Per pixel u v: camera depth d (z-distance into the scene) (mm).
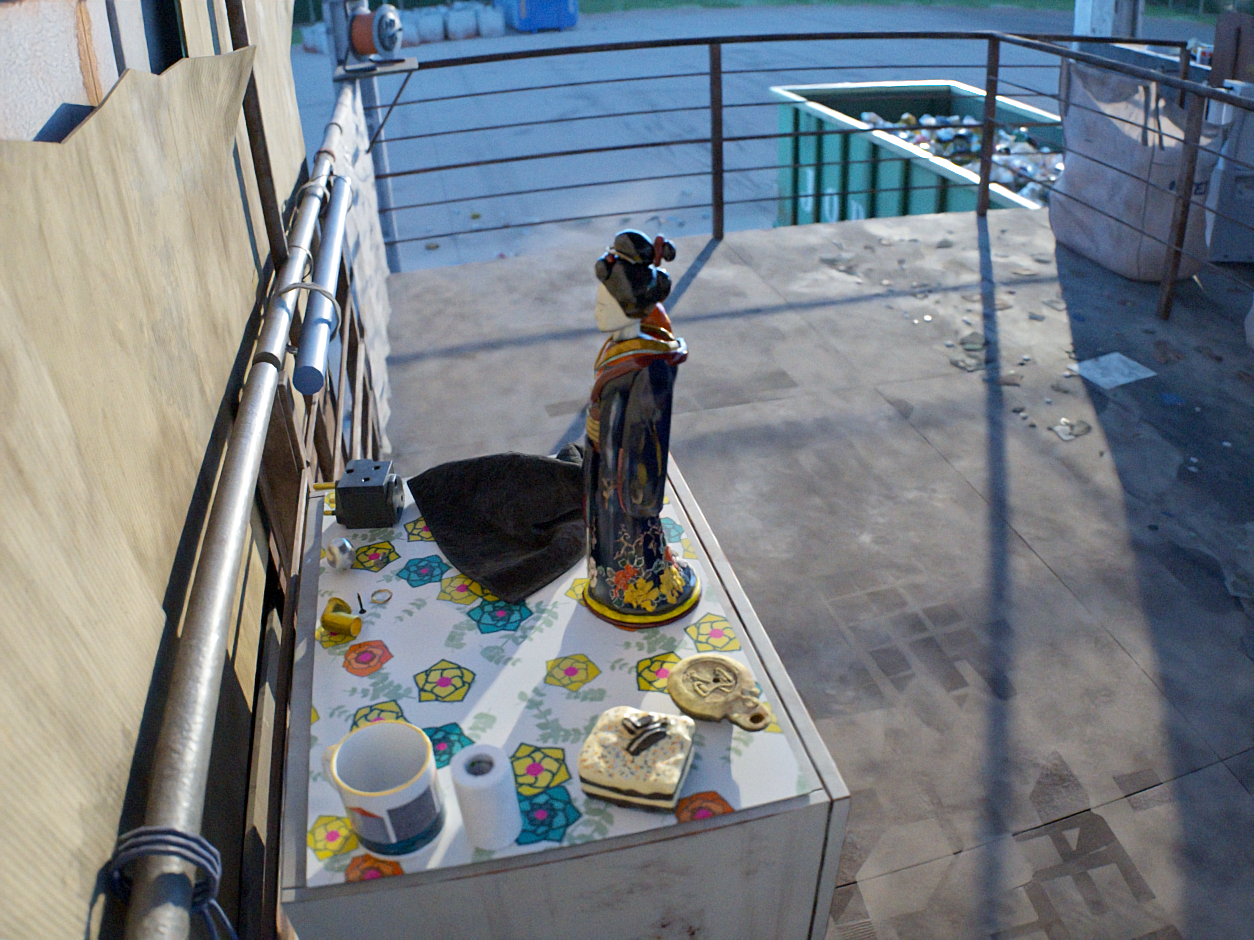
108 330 796
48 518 600
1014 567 2419
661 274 792
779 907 793
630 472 831
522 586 974
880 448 2975
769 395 3319
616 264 780
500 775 672
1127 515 2579
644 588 909
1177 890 1540
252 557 1252
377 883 680
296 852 705
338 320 1548
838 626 2275
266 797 1200
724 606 943
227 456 1059
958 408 3173
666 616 917
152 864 577
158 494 883
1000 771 1847
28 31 753
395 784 750
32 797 497
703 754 776
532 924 731
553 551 1001
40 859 488
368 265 3209
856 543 2557
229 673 1031
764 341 3711
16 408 570
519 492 1046
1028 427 3040
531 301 4207
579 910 733
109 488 750
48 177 676
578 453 1130
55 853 509
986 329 3730
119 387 809
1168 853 1614
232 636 1075
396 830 674
